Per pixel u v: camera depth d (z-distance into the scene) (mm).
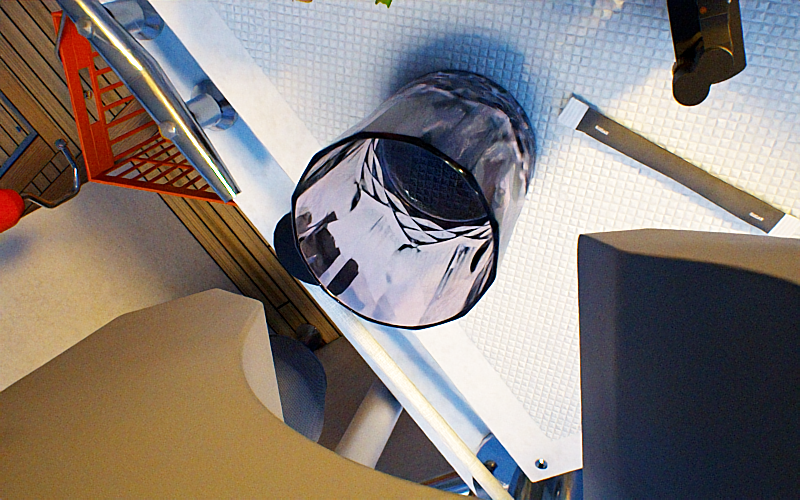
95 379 58
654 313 79
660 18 273
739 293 66
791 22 259
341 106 337
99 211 1394
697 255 73
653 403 83
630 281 82
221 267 1573
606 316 93
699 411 75
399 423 953
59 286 1254
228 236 1523
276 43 333
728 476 73
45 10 1406
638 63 283
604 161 306
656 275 77
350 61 325
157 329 75
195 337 66
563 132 307
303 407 862
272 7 325
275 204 435
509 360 374
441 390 460
